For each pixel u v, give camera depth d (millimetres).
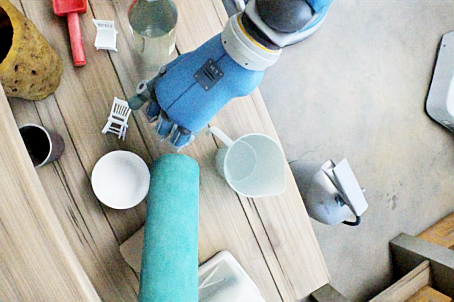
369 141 1669
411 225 1753
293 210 746
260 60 396
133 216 662
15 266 245
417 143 1754
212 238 703
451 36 1704
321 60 1596
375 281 1698
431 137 1783
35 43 448
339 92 1622
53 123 622
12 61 395
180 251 489
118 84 652
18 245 246
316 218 943
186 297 451
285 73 1550
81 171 636
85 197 639
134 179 649
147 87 515
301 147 1572
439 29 1804
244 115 716
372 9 1676
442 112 1634
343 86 1627
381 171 1691
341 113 1625
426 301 1292
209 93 441
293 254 748
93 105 641
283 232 741
